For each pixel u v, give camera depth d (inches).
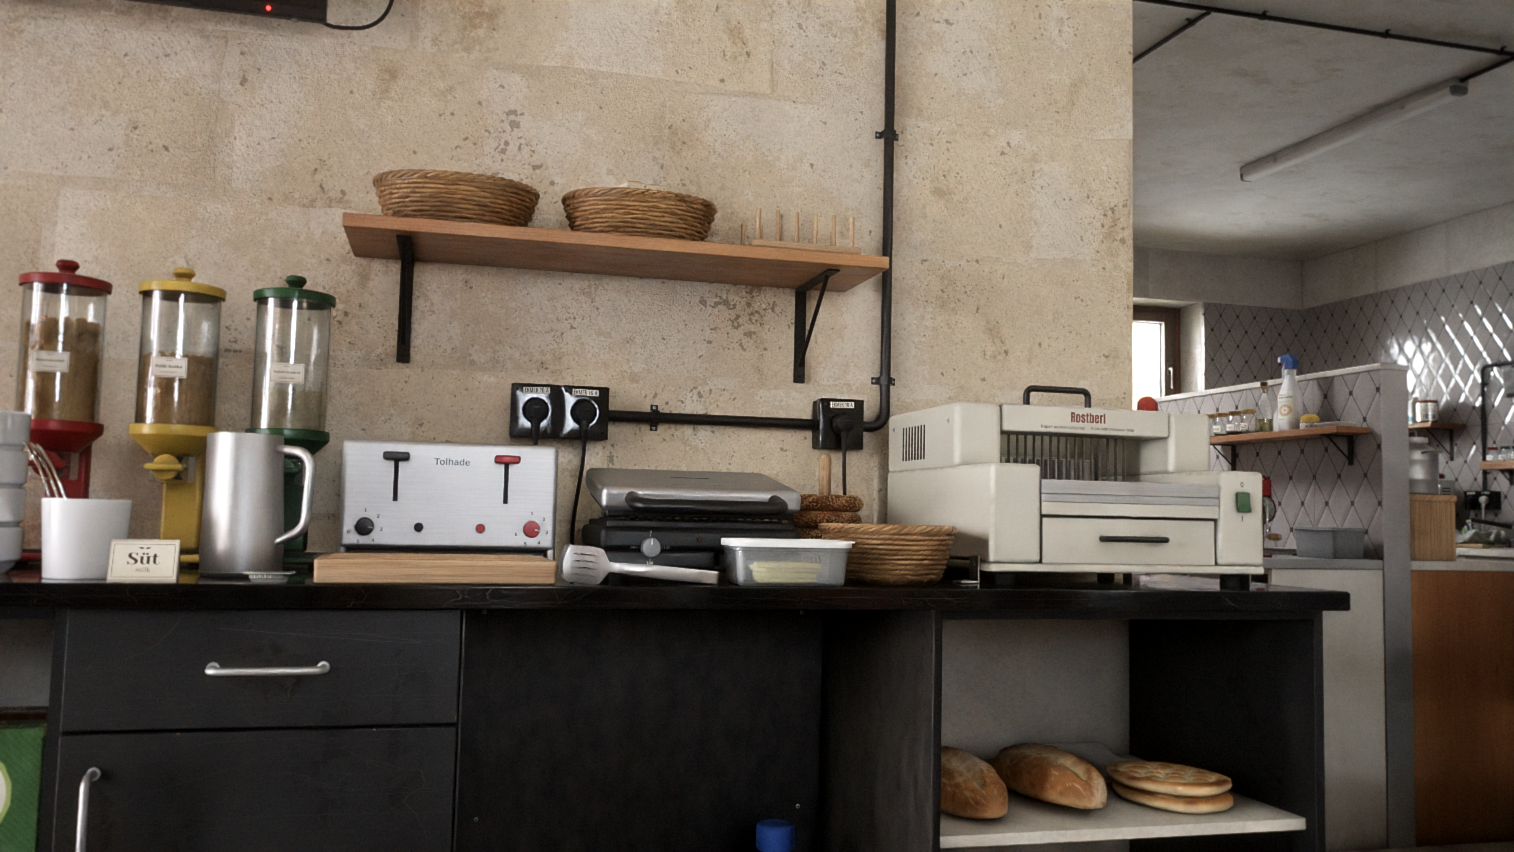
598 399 83.40
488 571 60.76
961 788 72.42
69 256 77.43
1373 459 149.58
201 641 57.77
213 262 79.66
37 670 75.06
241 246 80.18
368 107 82.93
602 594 61.29
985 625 91.69
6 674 74.61
